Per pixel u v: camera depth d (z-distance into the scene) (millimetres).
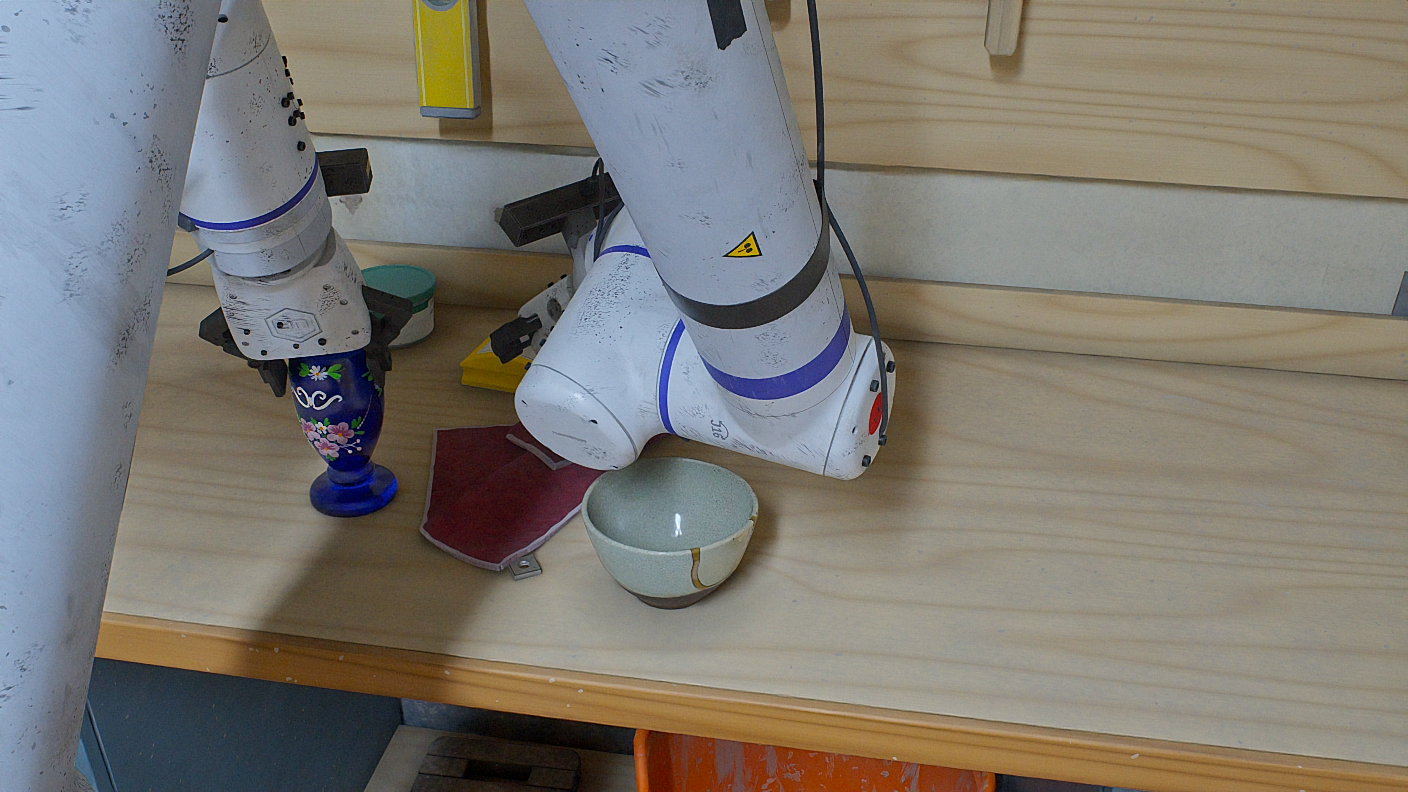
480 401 1206
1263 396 1231
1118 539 1005
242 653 889
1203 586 949
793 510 1039
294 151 752
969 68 1189
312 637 886
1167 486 1078
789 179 589
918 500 1055
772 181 577
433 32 1192
